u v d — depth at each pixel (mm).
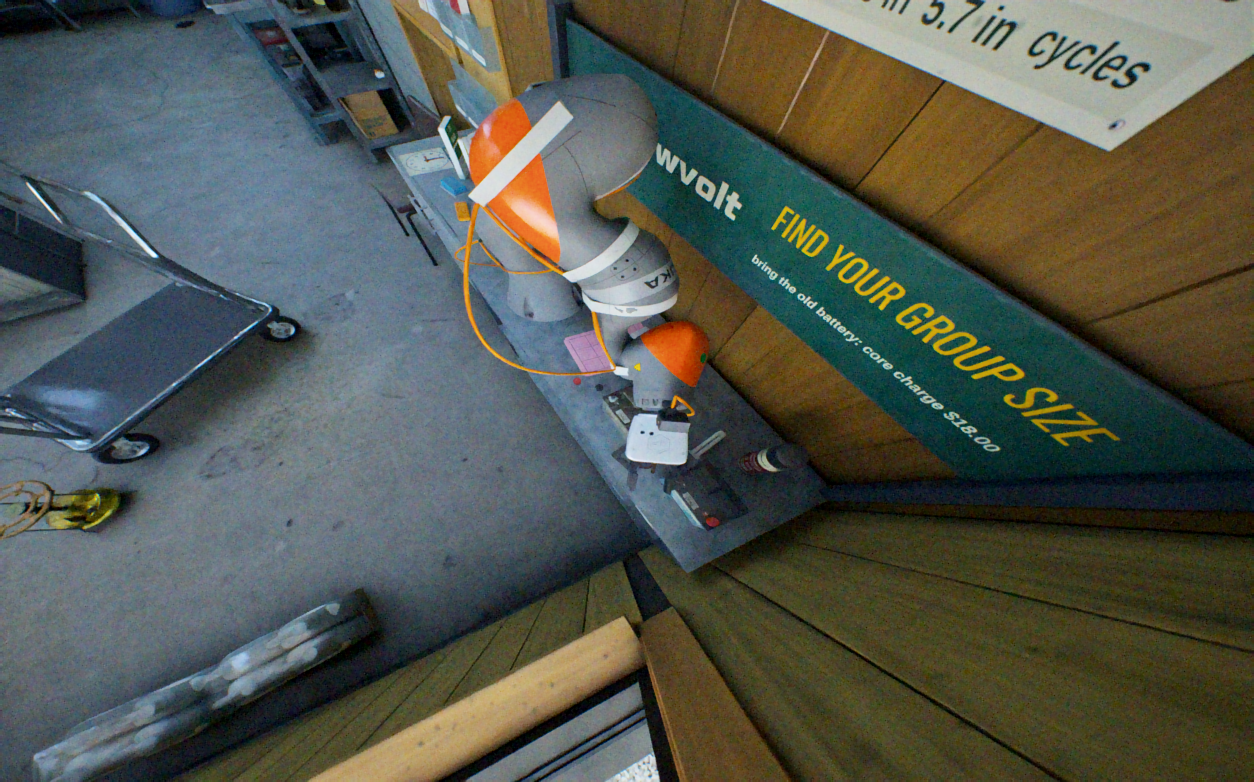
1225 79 226
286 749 966
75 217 2520
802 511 822
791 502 831
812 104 426
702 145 565
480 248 1361
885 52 346
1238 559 314
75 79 3402
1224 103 230
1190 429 307
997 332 382
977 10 287
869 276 463
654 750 458
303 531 1589
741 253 630
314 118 2754
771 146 473
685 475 748
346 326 2101
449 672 999
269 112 3153
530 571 1521
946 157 355
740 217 585
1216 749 208
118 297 2192
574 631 880
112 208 1250
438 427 1816
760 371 835
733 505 715
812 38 389
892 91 360
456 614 1450
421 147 1516
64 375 1626
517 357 1861
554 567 1529
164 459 1735
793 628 501
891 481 684
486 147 346
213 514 1620
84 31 3874
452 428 1814
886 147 390
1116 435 350
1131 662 272
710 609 672
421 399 1887
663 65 569
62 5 3998
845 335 547
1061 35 262
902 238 406
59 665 1368
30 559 1534
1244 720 214
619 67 616
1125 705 247
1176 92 239
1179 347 302
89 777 1050
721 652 520
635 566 1293
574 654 675
